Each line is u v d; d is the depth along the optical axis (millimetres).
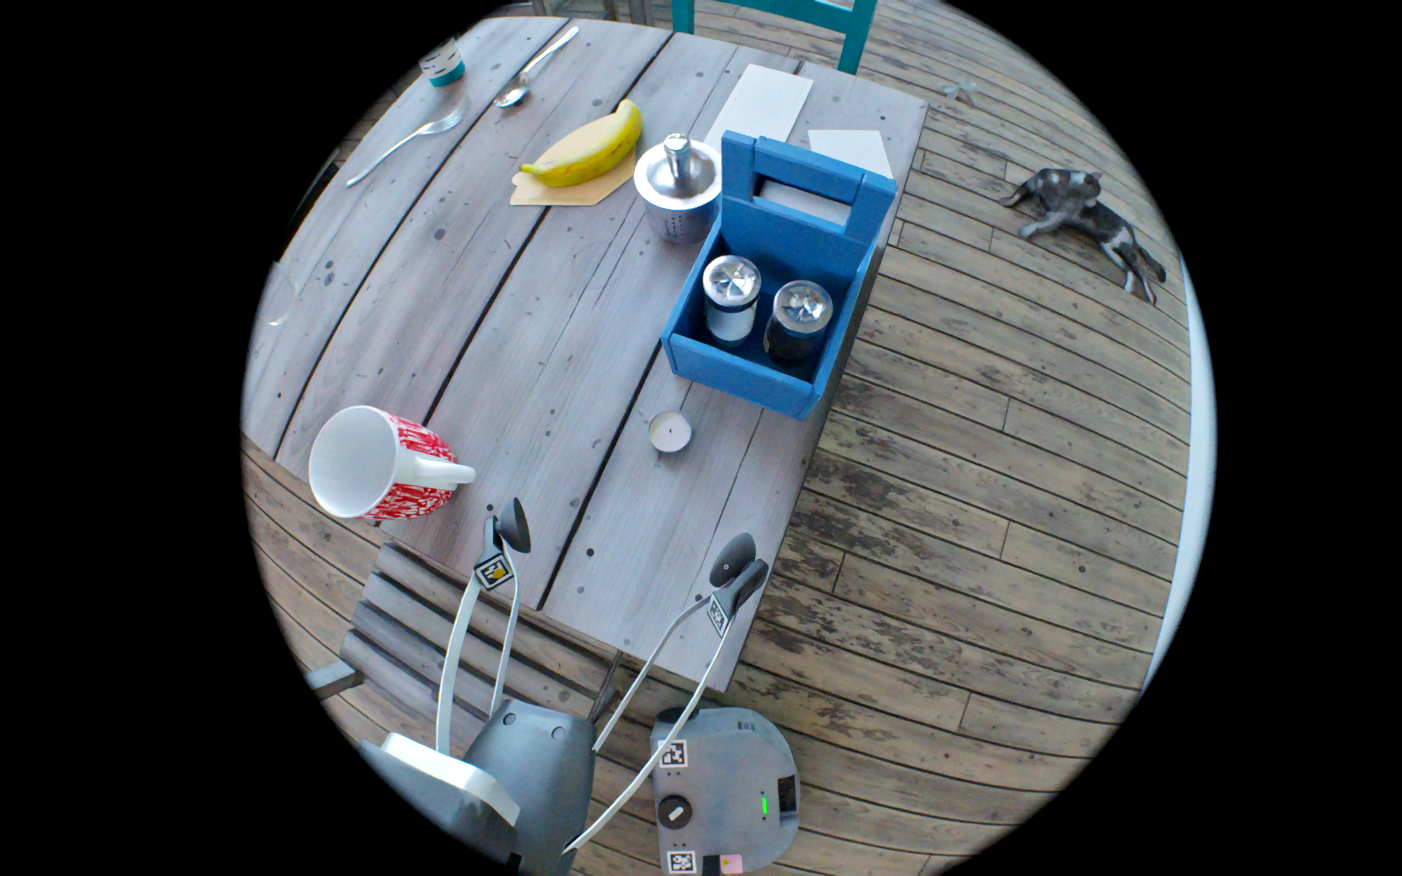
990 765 974
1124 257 1250
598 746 185
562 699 597
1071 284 1280
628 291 408
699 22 1529
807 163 245
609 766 972
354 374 387
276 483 1105
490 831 103
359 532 1083
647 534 358
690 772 834
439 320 400
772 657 1036
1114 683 1012
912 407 1180
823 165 245
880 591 1073
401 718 978
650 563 353
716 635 341
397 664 603
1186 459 1156
